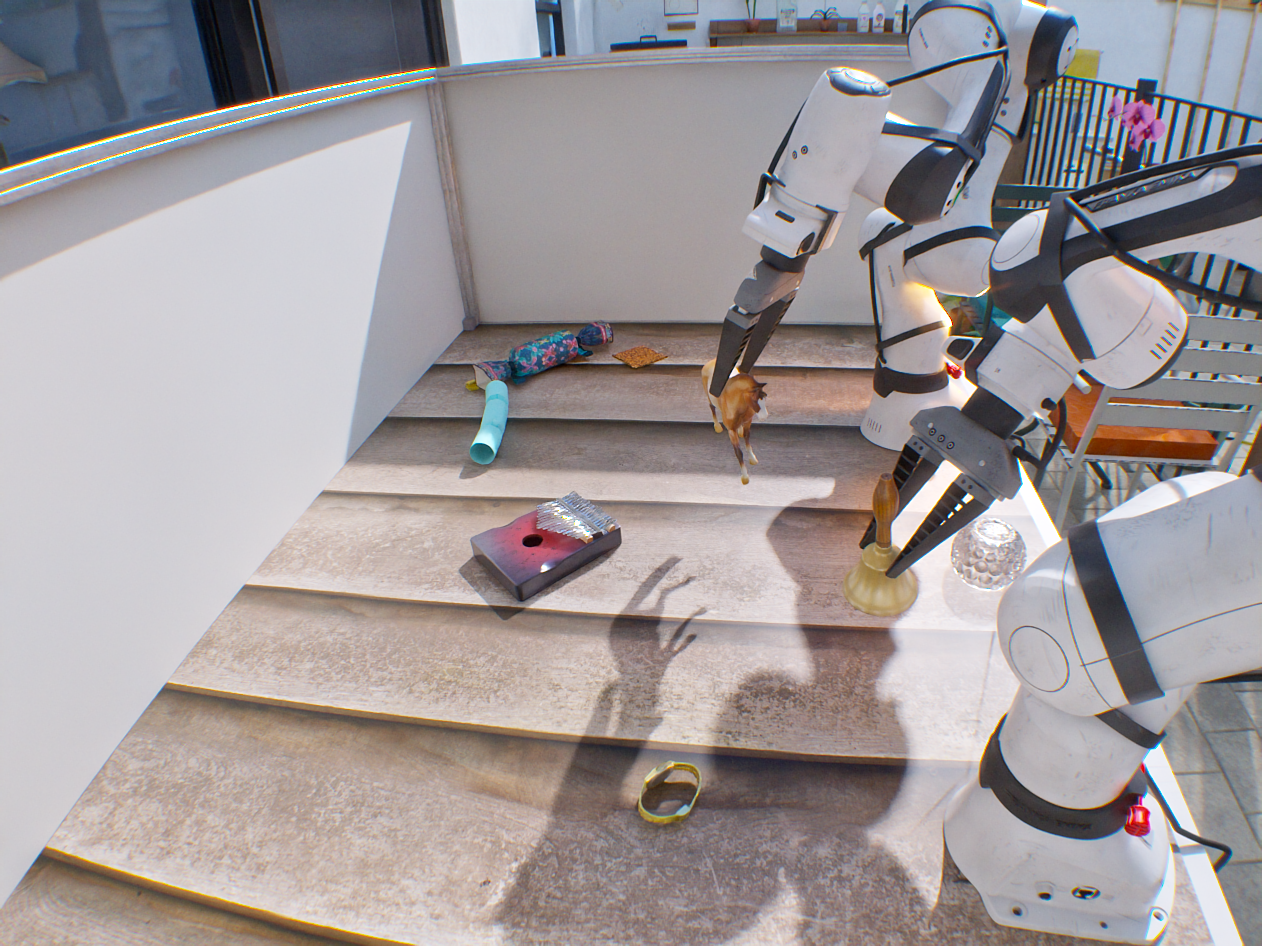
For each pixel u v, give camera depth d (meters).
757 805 0.689
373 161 1.320
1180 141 4.423
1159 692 0.362
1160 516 0.378
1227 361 1.373
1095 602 0.369
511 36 2.572
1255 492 0.336
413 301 1.532
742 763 0.731
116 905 0.603
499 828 0.682
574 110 1.531
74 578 0.714
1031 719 0.511
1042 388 0.631
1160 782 0.661
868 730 0.753
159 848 0.659
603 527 1.020
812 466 1.194
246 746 0.771
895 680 0.808
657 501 1.135
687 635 0.890
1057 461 2.450
